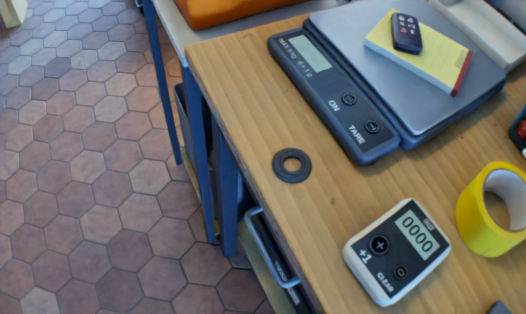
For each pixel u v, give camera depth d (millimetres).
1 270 1093
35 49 1983
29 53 1961
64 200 1324
